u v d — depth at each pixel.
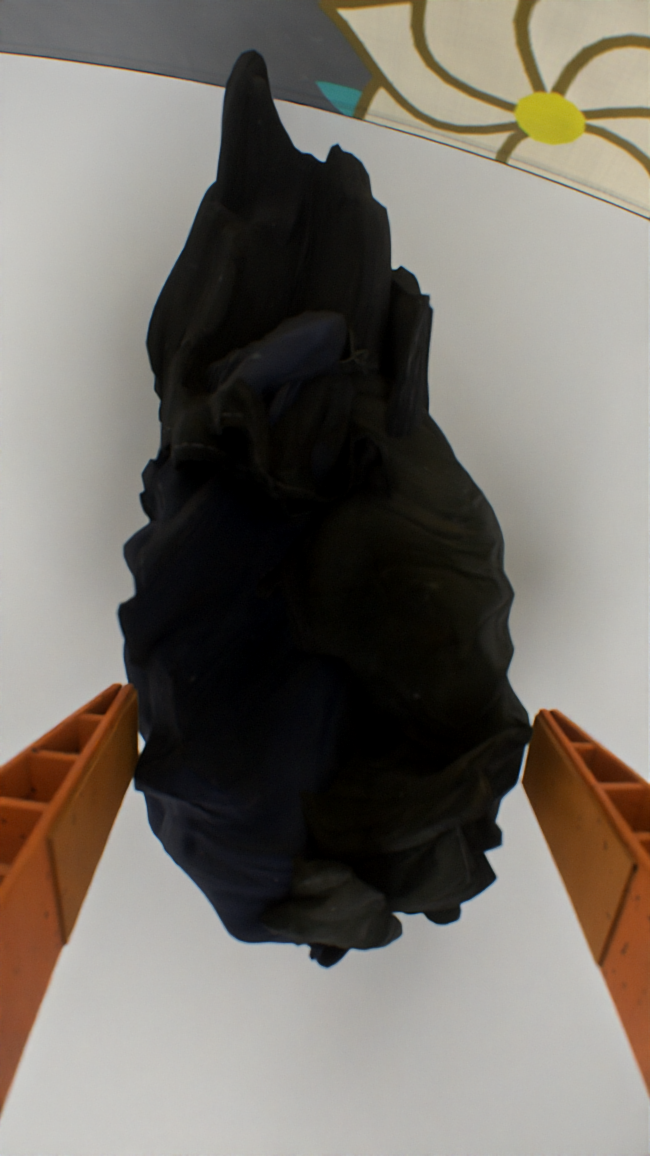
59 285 0.253
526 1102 0.224
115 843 0.235
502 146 0.247
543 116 0.224
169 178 0.257
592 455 0.245
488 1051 0.226
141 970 0.230
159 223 0.255
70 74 0.264
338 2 0.202
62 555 0.244
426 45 0.210
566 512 0.243
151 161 0.258
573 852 0.122
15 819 0.103
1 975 0.079
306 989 0.229
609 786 0.121
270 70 0.245
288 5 0.209
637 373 0.248
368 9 0.201
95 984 0.230
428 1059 0.226
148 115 0.260
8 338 0.252
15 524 0.245
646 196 0.243
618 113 0.208
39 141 0.260
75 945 0.231
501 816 0.234
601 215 0.254
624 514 0.243
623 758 0.235
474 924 0.231
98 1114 0.225
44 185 0.258
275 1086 0.226
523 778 0.156
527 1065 0.225
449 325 0.250
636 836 0.106
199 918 0.232
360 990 0.229
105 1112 0.225
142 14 0.229
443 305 0.251
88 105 0.262
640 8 0.164
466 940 0.230
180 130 0.259
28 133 0.261
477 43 0.201
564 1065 0.225
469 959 0.229
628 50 0.181
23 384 0.250
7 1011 0.080
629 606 0.240
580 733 0.142
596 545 0.242
